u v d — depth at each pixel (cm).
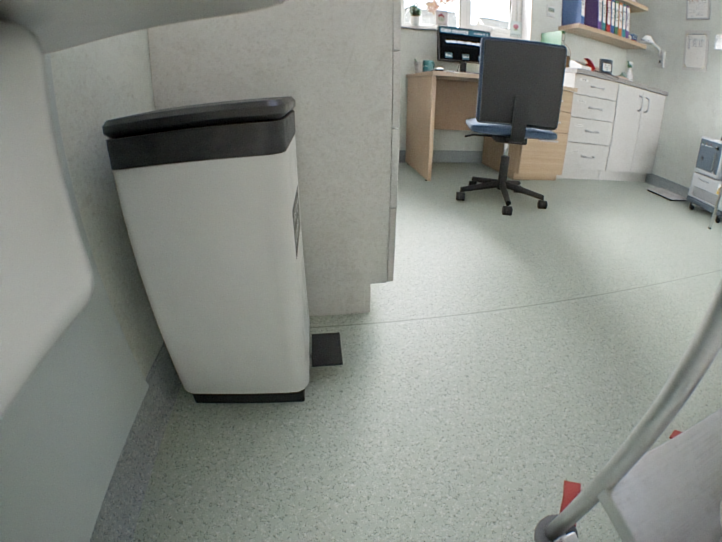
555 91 138.5
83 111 42.5
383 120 75.7
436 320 94.7
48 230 17.5
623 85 214.8
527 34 248.9
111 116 50.9
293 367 62.2
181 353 58.2
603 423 57.7
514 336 86.7
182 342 57.1
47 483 26.0
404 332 90.4
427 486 51.0
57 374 33.5
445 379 74.5
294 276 55.7
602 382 68.2
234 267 51.7
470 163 288.3
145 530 39.5
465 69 240.8
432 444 59.0
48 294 17.1
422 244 139.9
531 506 44.8
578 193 214.2
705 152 170.6
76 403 36.1
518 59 136.2
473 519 44.4
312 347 78.2
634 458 22.1
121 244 55.4
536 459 53.3
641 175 259.8
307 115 73.3
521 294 105.0
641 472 25.1
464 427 62.1
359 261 90.9
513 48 134.3
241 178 45.9
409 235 148.2
